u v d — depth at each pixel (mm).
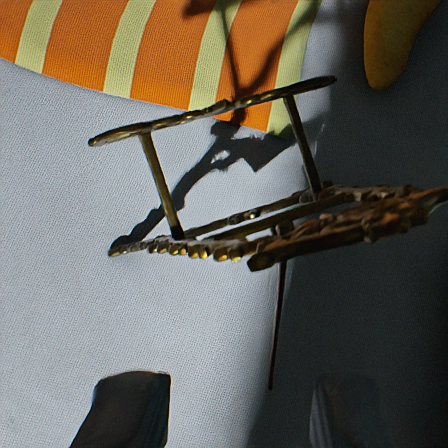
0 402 380
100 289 412
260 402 419
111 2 463
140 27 464
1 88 429
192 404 408
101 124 440
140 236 427
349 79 502
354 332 449
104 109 444
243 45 482
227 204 449
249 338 429
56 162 426
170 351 413
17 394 383
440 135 511
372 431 131
